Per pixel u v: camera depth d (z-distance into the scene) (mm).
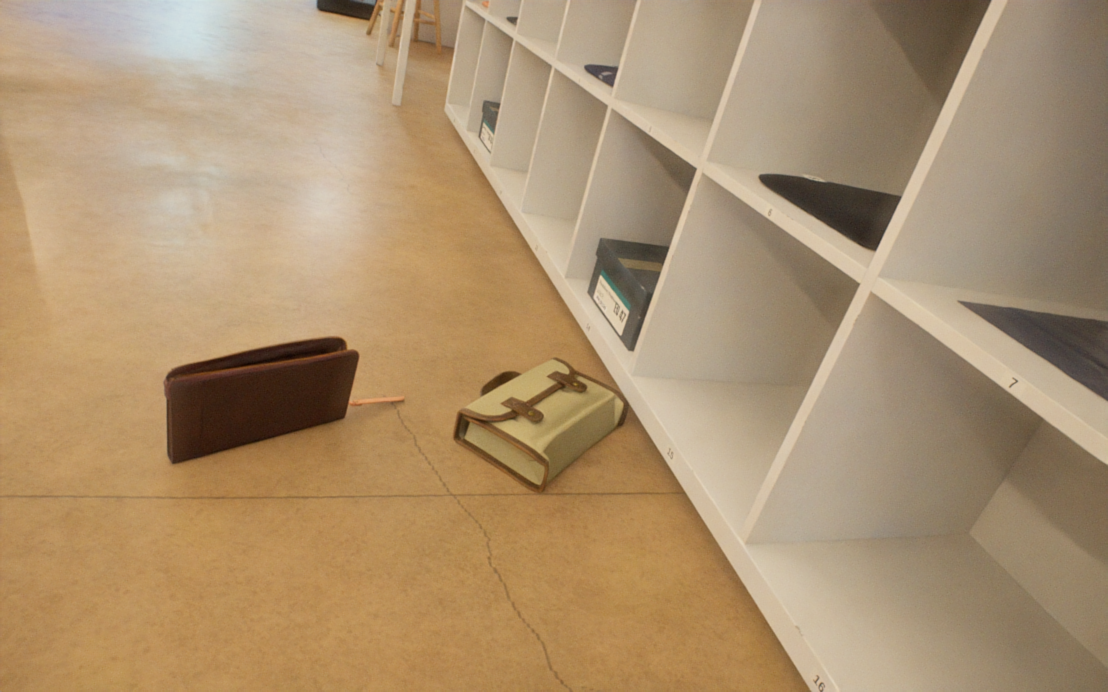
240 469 868
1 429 822
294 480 874
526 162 2098
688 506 1021
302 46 3341
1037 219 726
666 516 989
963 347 608
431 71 3581
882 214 855
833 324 1238
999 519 967
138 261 1240
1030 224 727
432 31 4407
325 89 2692
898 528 948
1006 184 689
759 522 854
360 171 1957
